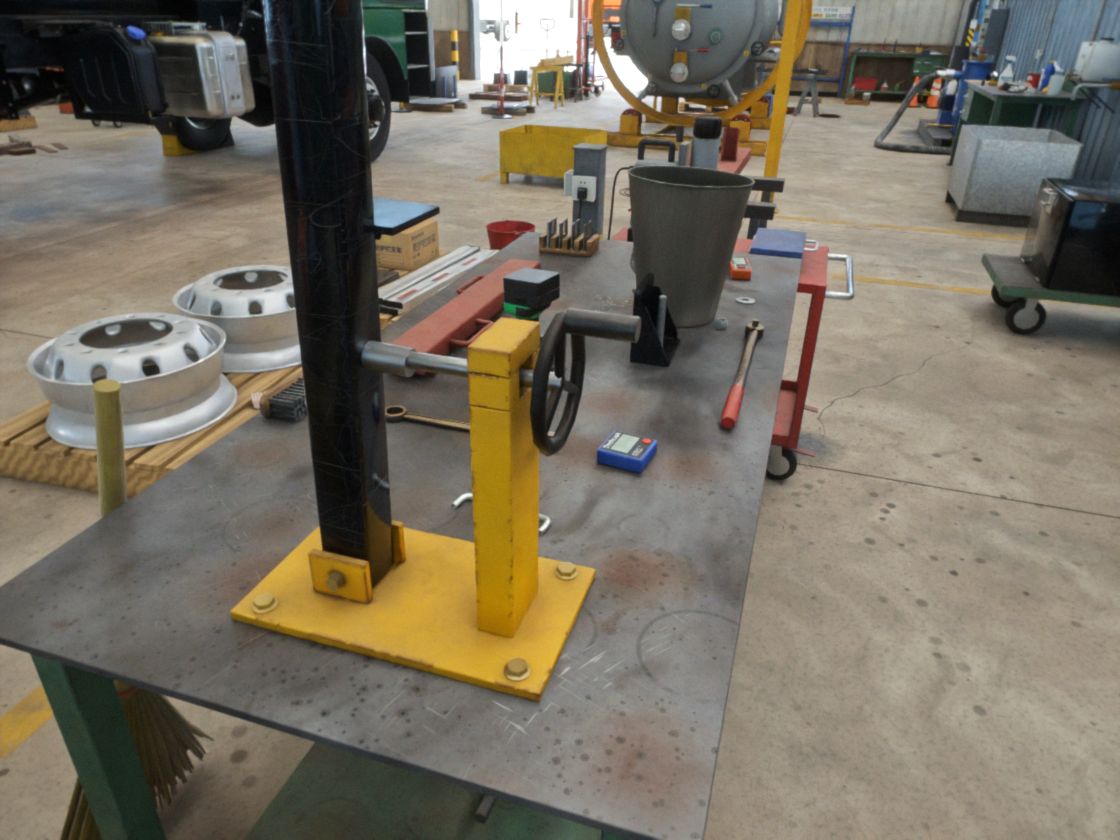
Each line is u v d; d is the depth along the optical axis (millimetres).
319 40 600
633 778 673
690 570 928
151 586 883
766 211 3397
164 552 938
